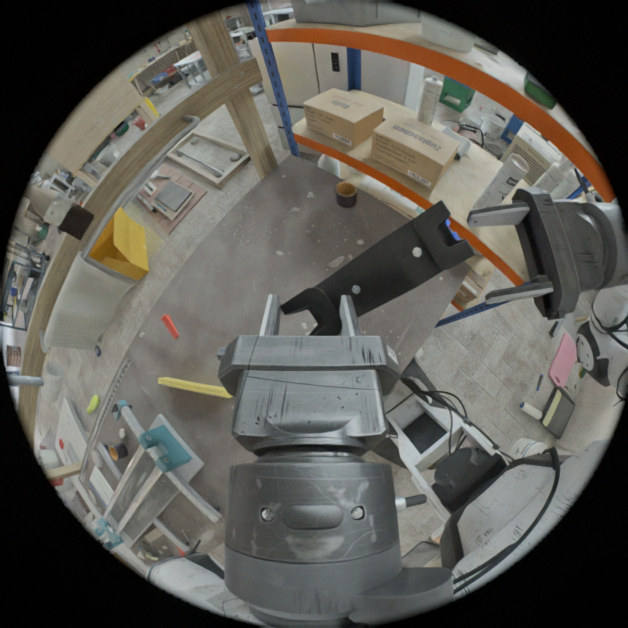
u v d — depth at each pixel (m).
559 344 1.119
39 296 0.232
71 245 0.263
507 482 0.173
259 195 0.625
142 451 0.404
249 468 0.081
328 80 0.866
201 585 0.075
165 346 0.571
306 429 0.102
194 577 0.088
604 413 0.635
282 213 0.603
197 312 0.577
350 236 0.569
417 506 1.062
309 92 0.992
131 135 2.238
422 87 1.729
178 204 1.582
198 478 0.492
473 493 0.244
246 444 0.115
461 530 0.161
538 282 0.137
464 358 1.215
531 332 1.175
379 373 0.136
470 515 0.171
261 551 0.053
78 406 1.450
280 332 0.543
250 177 1.618
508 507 0.136
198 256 0.610
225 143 1.682
